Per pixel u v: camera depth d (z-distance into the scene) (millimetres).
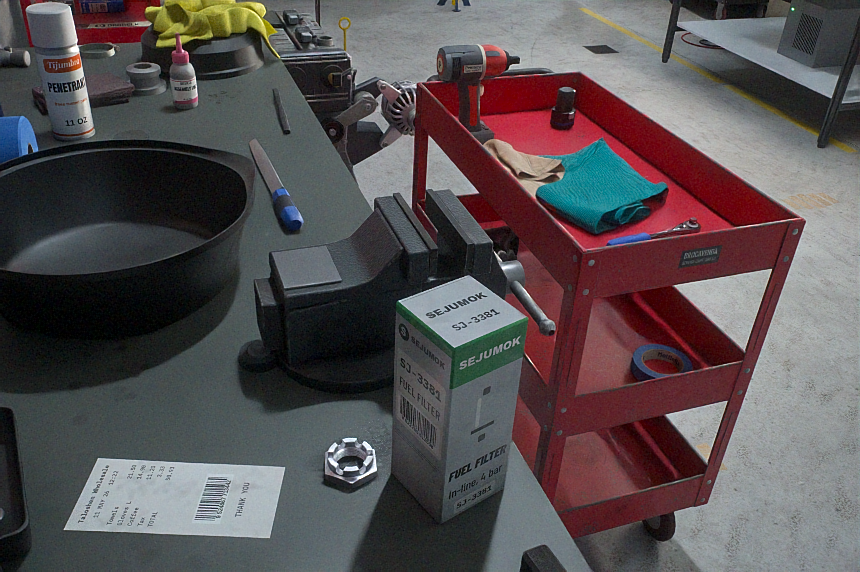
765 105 4183
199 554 641
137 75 1474
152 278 820
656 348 1556
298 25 2336
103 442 739
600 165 1526
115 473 707
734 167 3483
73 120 1288
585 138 1746
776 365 2301
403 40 4861
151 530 658
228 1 1649
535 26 5279
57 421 759
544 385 1352
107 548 641
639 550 1724
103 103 1433
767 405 2150
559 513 1491
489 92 1816
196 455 731
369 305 803
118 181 1061
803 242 2936
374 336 827
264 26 1633
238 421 771
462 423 623
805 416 2120
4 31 3533
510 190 1368
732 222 1440
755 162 3541
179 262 820
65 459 719
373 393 815
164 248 1027
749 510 1835
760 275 2722
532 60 4647
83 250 1013
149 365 835
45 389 796
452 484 656
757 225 1253
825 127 3679
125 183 1064
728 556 1722
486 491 696
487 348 596
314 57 2125
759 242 1273
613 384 1495
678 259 1232
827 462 1978
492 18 5398
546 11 5630
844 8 3882
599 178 1490
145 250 1020
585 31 5235
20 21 4078
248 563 636
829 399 2184
